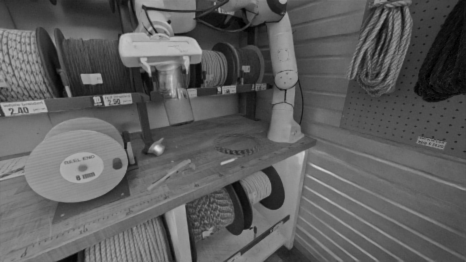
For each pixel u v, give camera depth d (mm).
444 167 606
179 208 600
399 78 634
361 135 800
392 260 793
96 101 630
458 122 544
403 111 643
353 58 616
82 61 645
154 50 434
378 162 763
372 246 852
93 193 498
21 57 548
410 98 621
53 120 855
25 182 608
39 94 603
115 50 717
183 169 677
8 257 365
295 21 949
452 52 460
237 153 789
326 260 1094
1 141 776
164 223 918
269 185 1245
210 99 1325
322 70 883
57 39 593
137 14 498
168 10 477
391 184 747
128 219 465
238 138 976
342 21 770
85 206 493
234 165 707
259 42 1192
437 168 621
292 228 1202
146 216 493
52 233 419
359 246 909
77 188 473
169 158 764
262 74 1126
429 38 558
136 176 638
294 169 1084
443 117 567
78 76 646
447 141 570
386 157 736
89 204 500
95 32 854
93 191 497
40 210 487
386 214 778
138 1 496
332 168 941
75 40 666
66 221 452
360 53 592
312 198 1087
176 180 614
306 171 1084
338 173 920
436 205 641
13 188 578
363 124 756
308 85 961
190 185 586
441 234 646
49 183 436
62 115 869
